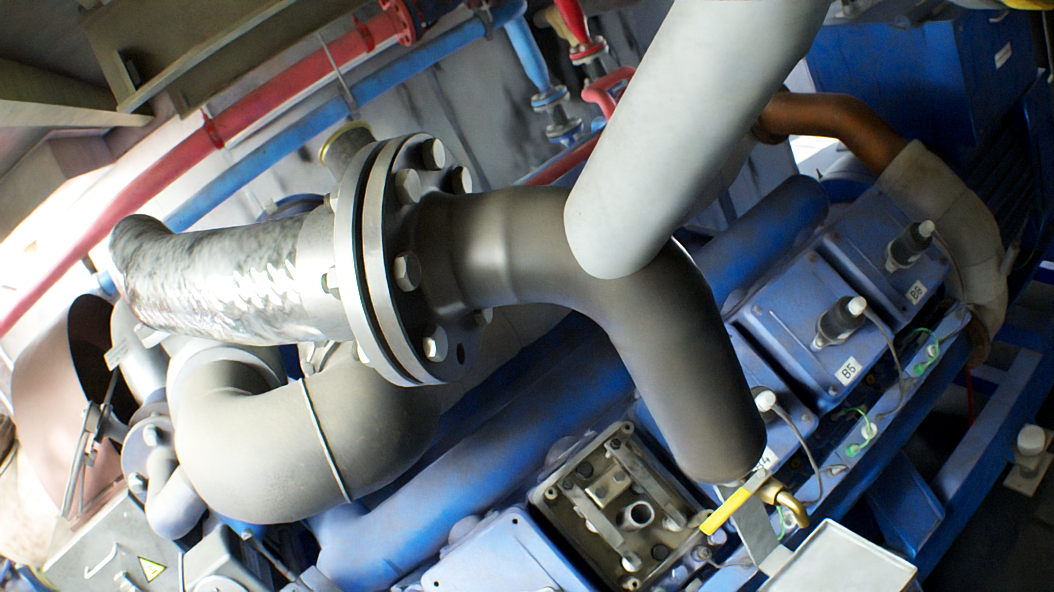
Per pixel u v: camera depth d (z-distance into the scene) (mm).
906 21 1785
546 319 1464
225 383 709
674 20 336
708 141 367
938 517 1817
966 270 1376
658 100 358
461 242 462
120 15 573
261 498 600
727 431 544
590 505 976
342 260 415
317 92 2388
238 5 668
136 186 1479
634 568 973
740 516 666
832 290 1157
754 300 1131
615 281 467
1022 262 2428
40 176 1158
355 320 423
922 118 2099
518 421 1134
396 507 1042
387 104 2575
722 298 1310
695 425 535
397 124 2620
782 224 1381
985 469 2031
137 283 550
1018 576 1864
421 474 1098
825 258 1232
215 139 1585
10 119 594
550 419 1144
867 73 2176
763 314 1121
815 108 1520
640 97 368
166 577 767
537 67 2279
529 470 1132
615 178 404
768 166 3904
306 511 638
